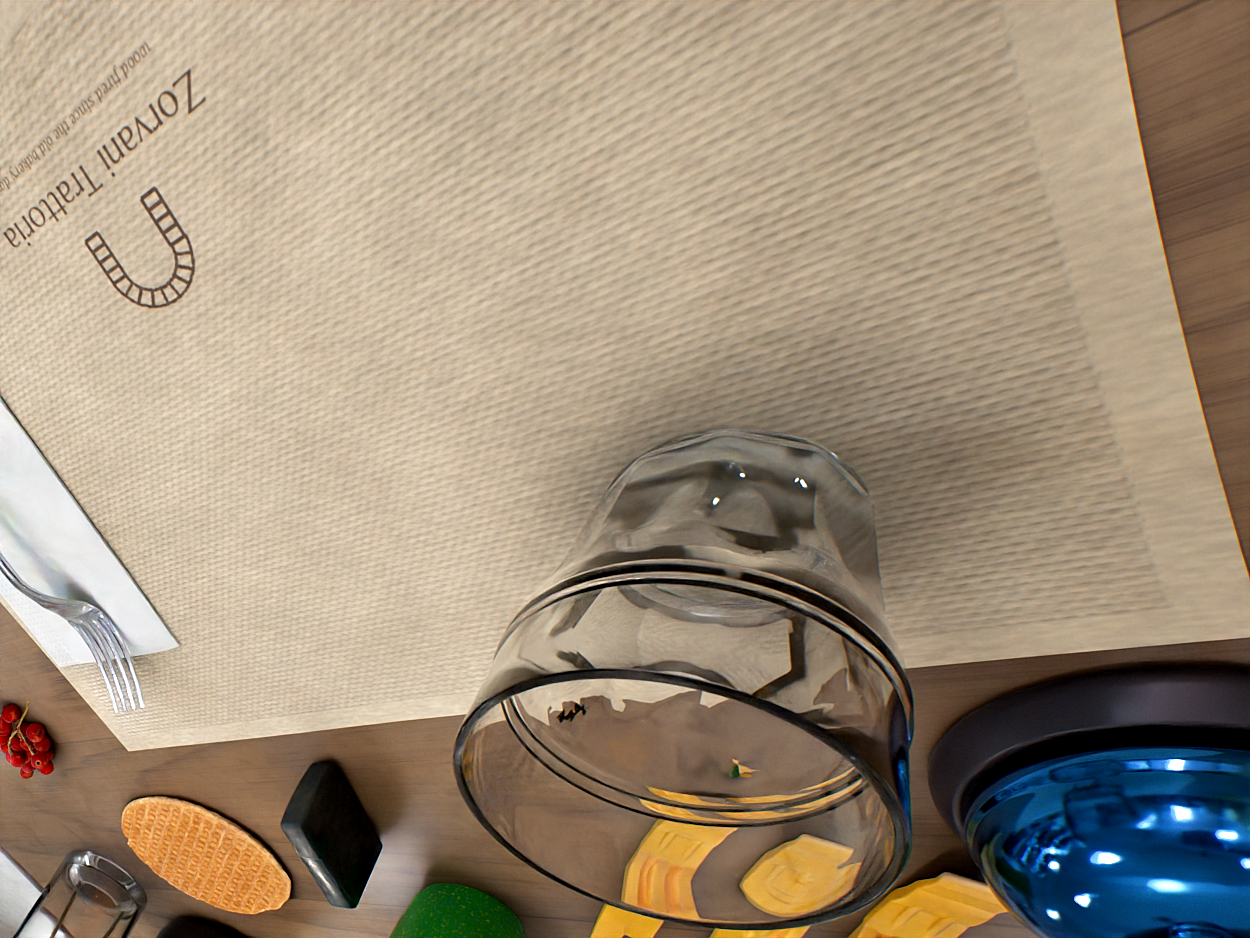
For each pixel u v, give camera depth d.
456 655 0.339
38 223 0.300
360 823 0.428
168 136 0.260
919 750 0.281
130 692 0.431
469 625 0.327
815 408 0.231
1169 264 0.190
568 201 0.225
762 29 0.191
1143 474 0.213
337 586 0.344
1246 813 0.218
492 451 0.277
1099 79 0.178
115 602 0.412
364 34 0.222
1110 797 0.231
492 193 0.231
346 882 0.417
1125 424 0.208
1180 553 0.220
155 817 0.529
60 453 0.368
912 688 0.268
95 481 0.369
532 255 0.236
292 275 0.270
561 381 0.254
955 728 0.267
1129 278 0.193
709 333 0.230
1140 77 0.176
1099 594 0.232
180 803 0.505
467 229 0.239
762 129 0.201
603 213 0.223
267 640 0.384
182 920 0.603
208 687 0.426
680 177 0.212
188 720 0.452
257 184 0.257
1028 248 0.196
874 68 0.188
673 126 0.207
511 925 0.424
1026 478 0.222
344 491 0.313
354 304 0.267
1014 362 0.209
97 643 0.434
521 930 0.429
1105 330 0.200
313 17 0.225
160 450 0.341
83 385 0.337
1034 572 0.235
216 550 0.362
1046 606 0.239
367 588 0.338
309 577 0.348
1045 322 0.202
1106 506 0.220
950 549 0.239
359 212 0.249
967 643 0.253
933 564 0.243
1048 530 0.227
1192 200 0.183
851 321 0.216
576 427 0.261
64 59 0.260
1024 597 0.239
